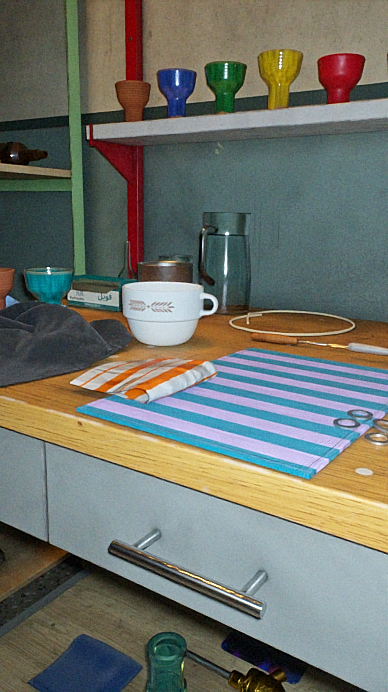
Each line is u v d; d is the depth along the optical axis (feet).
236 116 3.313
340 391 2.032
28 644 3.723
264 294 3.977
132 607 4.080
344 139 3.493
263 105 3.737
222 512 1.605
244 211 3.947
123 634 3.822
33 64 4.765
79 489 1.920
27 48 4.769
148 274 3.319
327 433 1.635
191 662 3.598
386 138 3.362
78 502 1.935
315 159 3.612
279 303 3.927
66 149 4.737
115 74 4.333
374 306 3.574
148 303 2.608
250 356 2.508
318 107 3.048
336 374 2.250
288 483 1.390
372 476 1.403
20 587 4.646
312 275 3.760
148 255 4.470
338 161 3.536
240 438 1.585
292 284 3.849
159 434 1.623
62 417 1.798
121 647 3.709
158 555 1.773
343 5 3.364
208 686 3.422
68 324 2.406
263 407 1.845
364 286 3.586
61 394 1.980
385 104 2.865
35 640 3.758
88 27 4.391
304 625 1.522
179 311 2.629
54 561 4.932
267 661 3.606
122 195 4.504
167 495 1.707
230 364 2.367
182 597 1.748
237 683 3.301
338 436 1.615
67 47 4.254
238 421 1.715
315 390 2.037
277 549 1.526
